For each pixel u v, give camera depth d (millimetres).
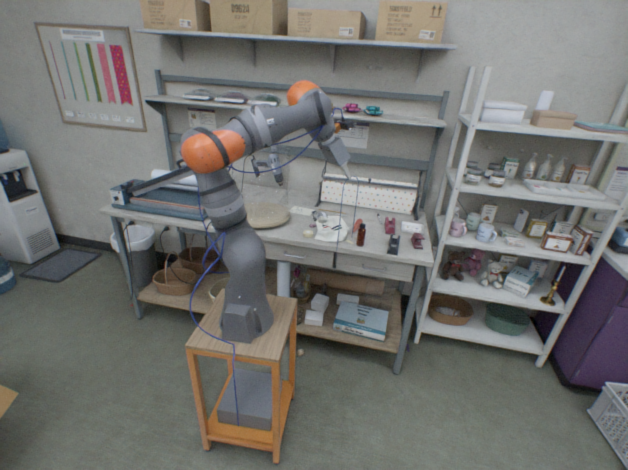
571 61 1841
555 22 1782
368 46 1974
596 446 1811
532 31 1819
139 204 2020
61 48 2421
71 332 2304
